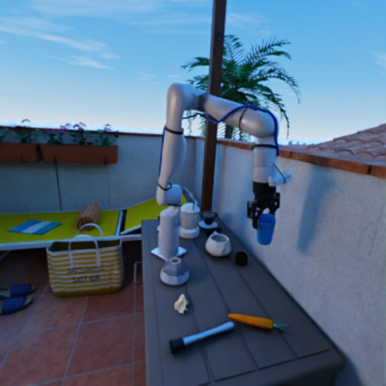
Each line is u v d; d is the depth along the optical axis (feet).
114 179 7.083
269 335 2.175
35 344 3.753
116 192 7.213
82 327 4.116
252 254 3.815
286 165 2.890
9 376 3.265
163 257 3.301
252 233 3.803
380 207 1.765
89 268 4.710
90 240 4.987
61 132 6.334
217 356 1.943
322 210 2.331
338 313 2.161
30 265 5.788
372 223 1.829
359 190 1.933
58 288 4.703
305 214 2.572
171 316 2.330
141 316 4.429
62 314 4.370
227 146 4.809
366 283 1.886
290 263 2.846
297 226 2.707
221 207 5.232
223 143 4.857
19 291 4.711
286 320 2.363
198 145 7.150
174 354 1.939
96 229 5.756
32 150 5.748
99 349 3.731
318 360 1.968
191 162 7.616
